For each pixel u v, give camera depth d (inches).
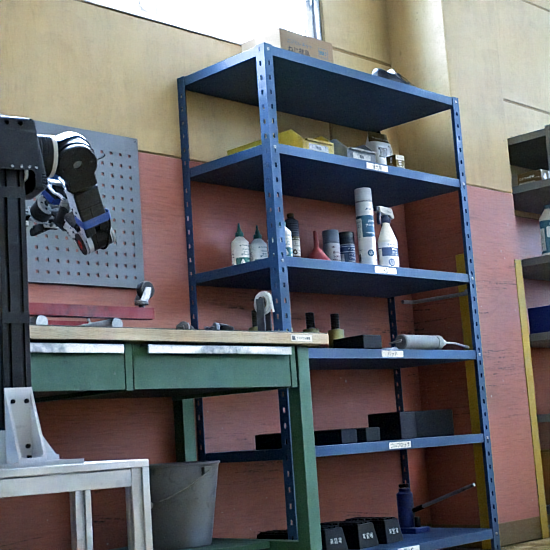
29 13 139.98
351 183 163.67
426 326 184.60
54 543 130.76
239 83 155.89
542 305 216.52
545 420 191.21
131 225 145.53
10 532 126.88
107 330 108.12
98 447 137.28
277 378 126.56
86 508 102.43
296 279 153.65
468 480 176.90
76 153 98.53
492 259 185.20
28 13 139.87
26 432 92.92
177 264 151.06
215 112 160.81
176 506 127.83
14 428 90.68
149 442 143.02
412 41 190.28
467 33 190.39
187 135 154.17
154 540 128.64
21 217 96.08
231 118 162.97
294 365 128.88
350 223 178.62
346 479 168.64
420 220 186.79
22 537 127.87
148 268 147.33
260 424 157.56
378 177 160.97
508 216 190.78
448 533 162.06
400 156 169.85
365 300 178.35
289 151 144.77
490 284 183.63
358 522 150.83
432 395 182.90
